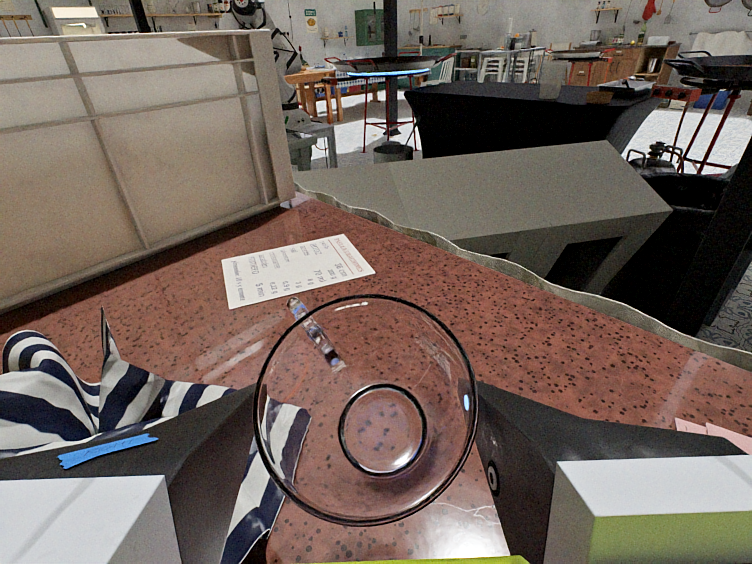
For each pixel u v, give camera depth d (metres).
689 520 0.055
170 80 0.410
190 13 6.826
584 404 0.250
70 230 0.386
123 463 0.071
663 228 1.287
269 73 0.478
